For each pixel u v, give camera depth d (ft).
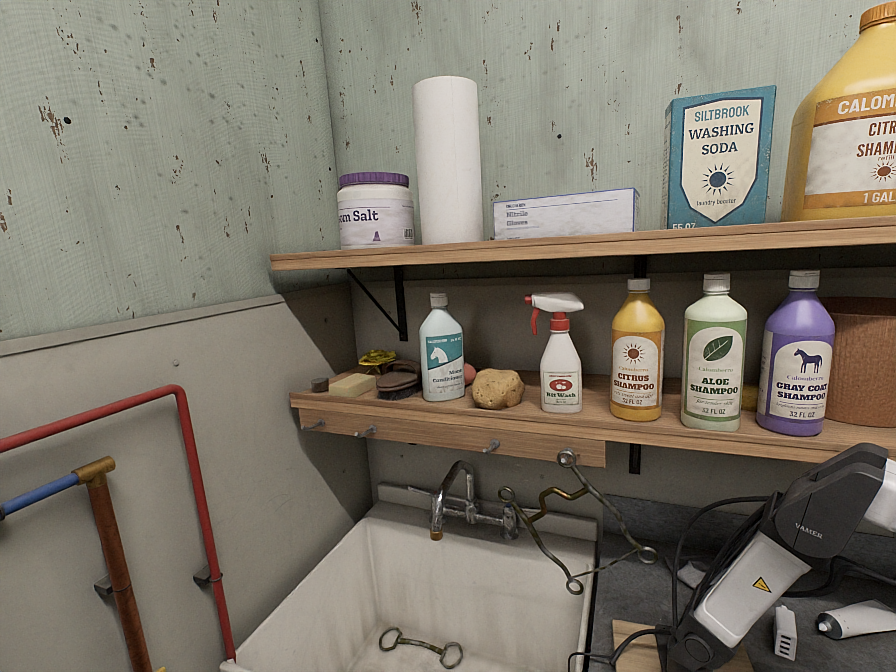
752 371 2.906
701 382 2.176
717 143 1.988
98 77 2.089
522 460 3.679
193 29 2.530
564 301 2.455
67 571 1.999
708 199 2.044
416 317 3.772
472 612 3.722
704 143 2.001
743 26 2.570
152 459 2.346
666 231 2.043
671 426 2.235
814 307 2.026
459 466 3.375
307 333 3.447
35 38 1.867
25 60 1.838
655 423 2.374
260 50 2.982
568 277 3.214
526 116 3.120
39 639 1.909
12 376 1.806
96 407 2.093
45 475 1.916
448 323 2.804
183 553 2.522
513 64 3.080
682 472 3.211
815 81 2.502
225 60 2.731
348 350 3.954
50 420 1.928
